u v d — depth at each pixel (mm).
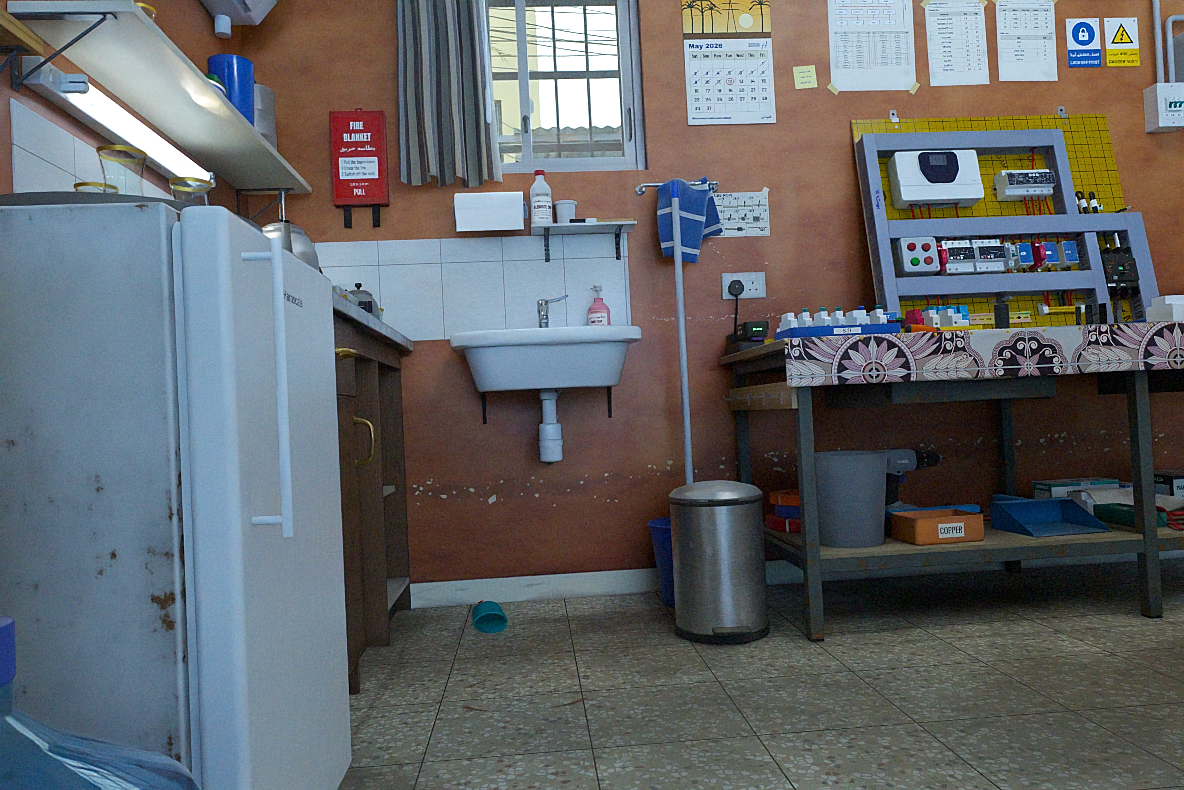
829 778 1290
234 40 2544
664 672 1846
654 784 1298
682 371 2505
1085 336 2050
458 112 2528
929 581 2627
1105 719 1469
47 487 856
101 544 859
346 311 1663
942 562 2054
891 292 2551
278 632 986
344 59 2634
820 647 1978
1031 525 2302
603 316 2568
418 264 2632
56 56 1423
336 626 1268
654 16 2714
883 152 2721
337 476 1320
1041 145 2699
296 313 1128
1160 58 2802
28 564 853
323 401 1253
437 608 2584
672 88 2712
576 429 2660
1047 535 2133
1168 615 2112
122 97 1779
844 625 2161
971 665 1794
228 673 865
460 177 2653
